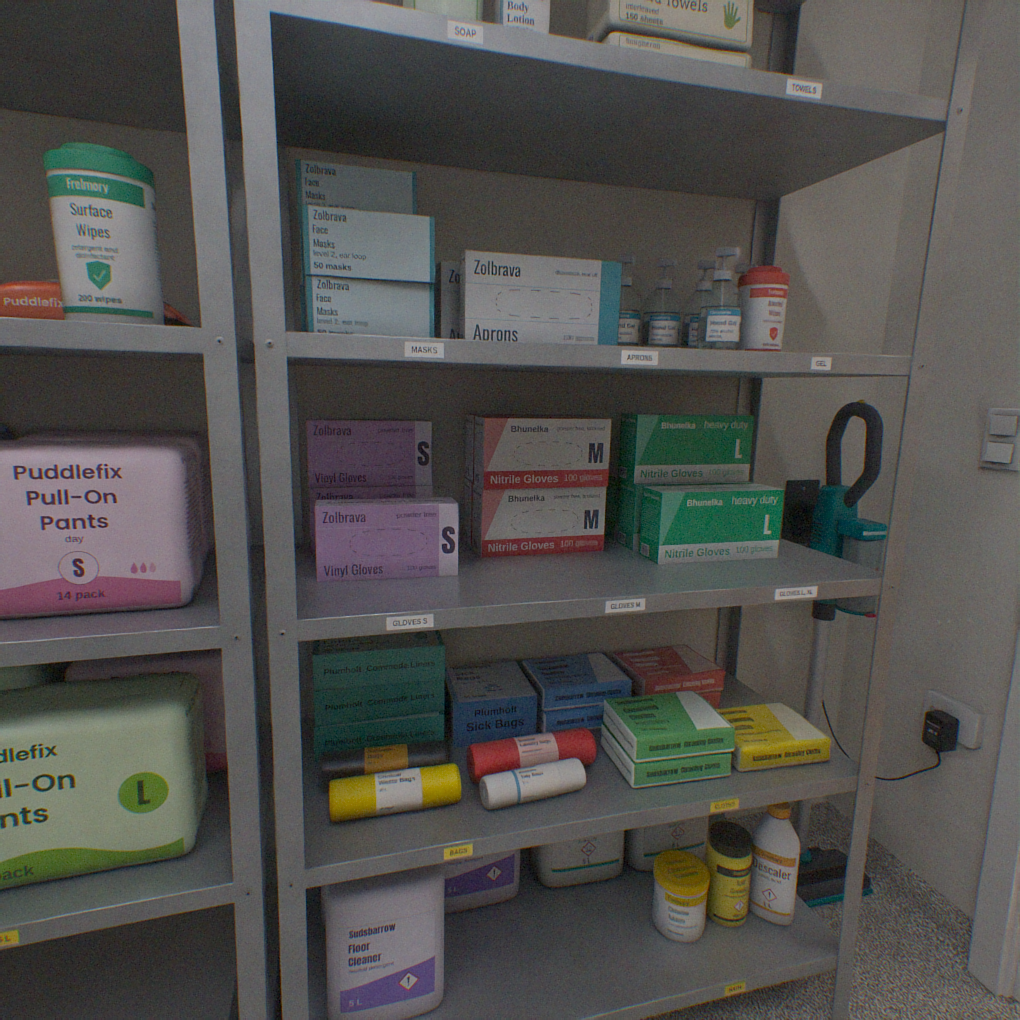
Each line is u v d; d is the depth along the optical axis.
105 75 0.900
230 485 0.803
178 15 0.707
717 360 0.959
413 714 1.222
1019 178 1.263
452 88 0.900
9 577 0.822
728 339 1.174
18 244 1.069
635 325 1.261
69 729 0.864
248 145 0.745
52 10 0.748
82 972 1.112
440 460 1.319
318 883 0.935
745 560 1.210
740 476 1.302
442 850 0.980
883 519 1.572
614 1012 1.126
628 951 1.242
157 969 1.112
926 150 1.445
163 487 0.851
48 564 0.831
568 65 0.829
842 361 1.018
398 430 1.196
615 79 0.864
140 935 1.192
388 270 0.981
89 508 0.833
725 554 1.203
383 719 1.202
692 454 1.264
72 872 0.898
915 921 1.512
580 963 1.214
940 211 1.012
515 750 1.127
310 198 1.047
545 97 0.920
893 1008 1.309
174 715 0.902
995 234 1.307
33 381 1.108
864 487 1.385
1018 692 1.271
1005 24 1.287
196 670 1.094
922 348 1.050
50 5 0.739
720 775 1.159
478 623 0.930
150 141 1.092
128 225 0.776
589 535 1.241
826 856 1.645
